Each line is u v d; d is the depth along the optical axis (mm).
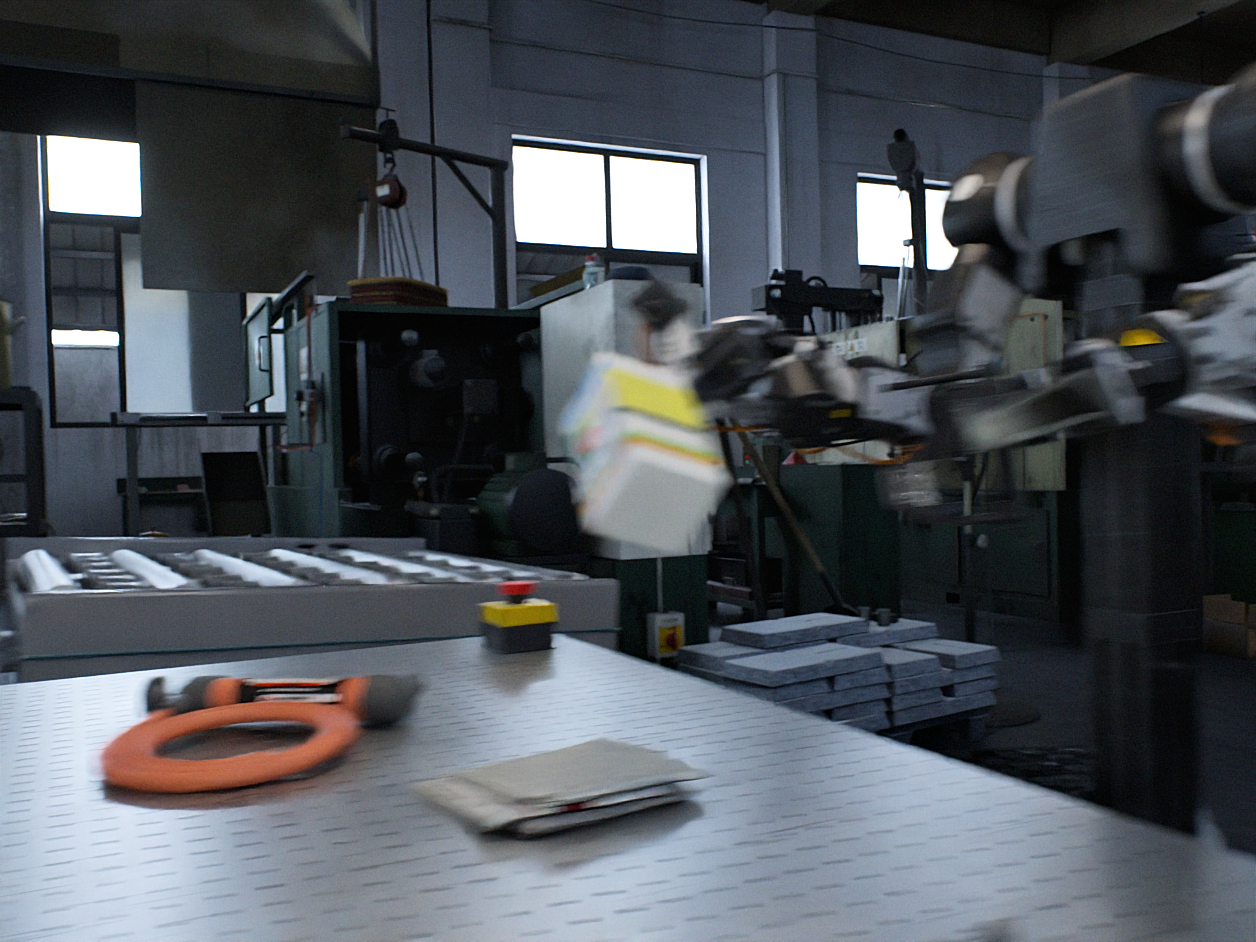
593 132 10676
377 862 616
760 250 11540
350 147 6307
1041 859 593
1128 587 919
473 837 653
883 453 7177
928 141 12517
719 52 11317
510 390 4974
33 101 6686
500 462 4917
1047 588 6017
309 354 4413
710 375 768
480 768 761
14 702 1084
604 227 10933
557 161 10712
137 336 9073
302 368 4739
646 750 777
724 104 11345
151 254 5879
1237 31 13985
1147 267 852
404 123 9642
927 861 595
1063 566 5979
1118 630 921
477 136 9932
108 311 10653
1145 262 851
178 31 5880
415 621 1701
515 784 715
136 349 9070
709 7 11264
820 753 817
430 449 4916
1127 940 493
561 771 742
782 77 11333
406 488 6320
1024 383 678
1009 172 1009
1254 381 651
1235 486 5538
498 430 5055
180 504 9090
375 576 1817
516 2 10355
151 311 9118
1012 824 650
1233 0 11397
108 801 746
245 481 5493
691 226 11363
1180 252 846
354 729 862
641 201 11111
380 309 4337
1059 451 5978
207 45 5914
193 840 662
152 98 5844
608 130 10745
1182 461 918
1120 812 927
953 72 12674
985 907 533
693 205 11372
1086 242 941
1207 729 3650
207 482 5417
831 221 11934
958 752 3427
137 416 5297
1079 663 4833
